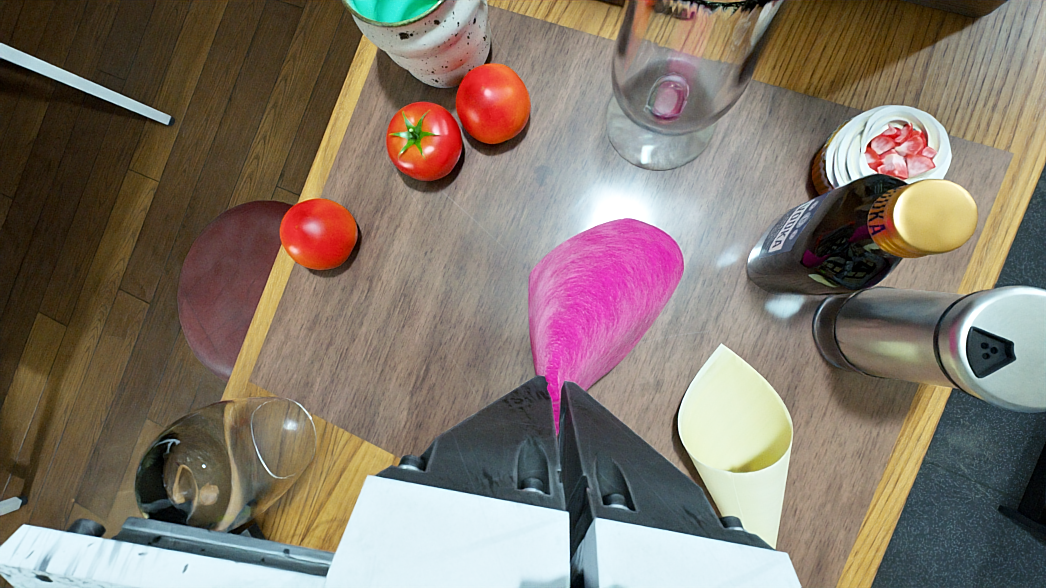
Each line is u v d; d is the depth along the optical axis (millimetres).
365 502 83
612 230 298
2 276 1802
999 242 291
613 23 343
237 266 744
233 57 1667
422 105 320
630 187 333
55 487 1701
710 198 322
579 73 344
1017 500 1169
